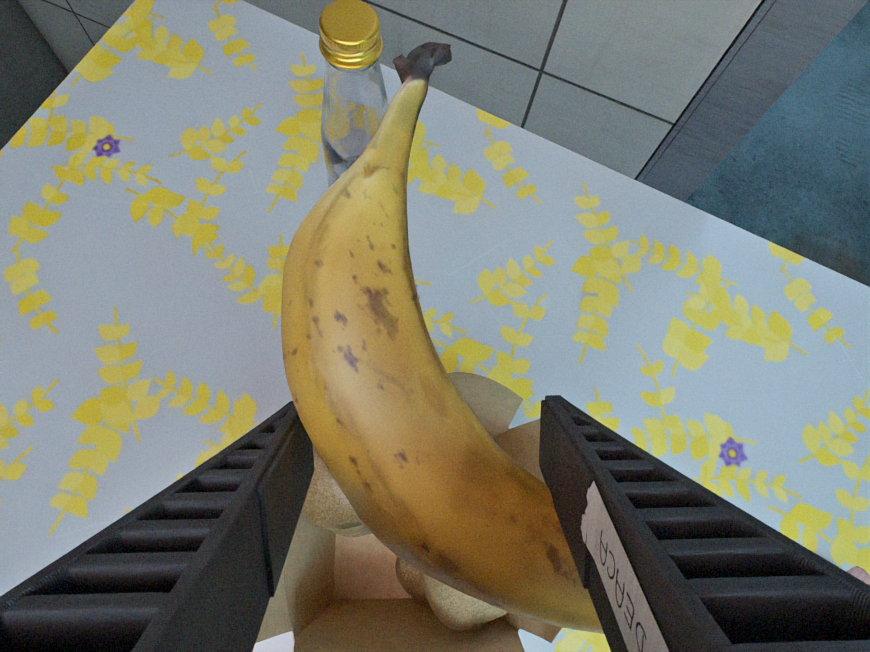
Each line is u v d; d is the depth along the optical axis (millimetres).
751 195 1465
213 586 81
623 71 498
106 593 74
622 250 442
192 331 399
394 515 123
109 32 470
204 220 425
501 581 127
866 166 1518
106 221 420
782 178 1488
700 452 398
